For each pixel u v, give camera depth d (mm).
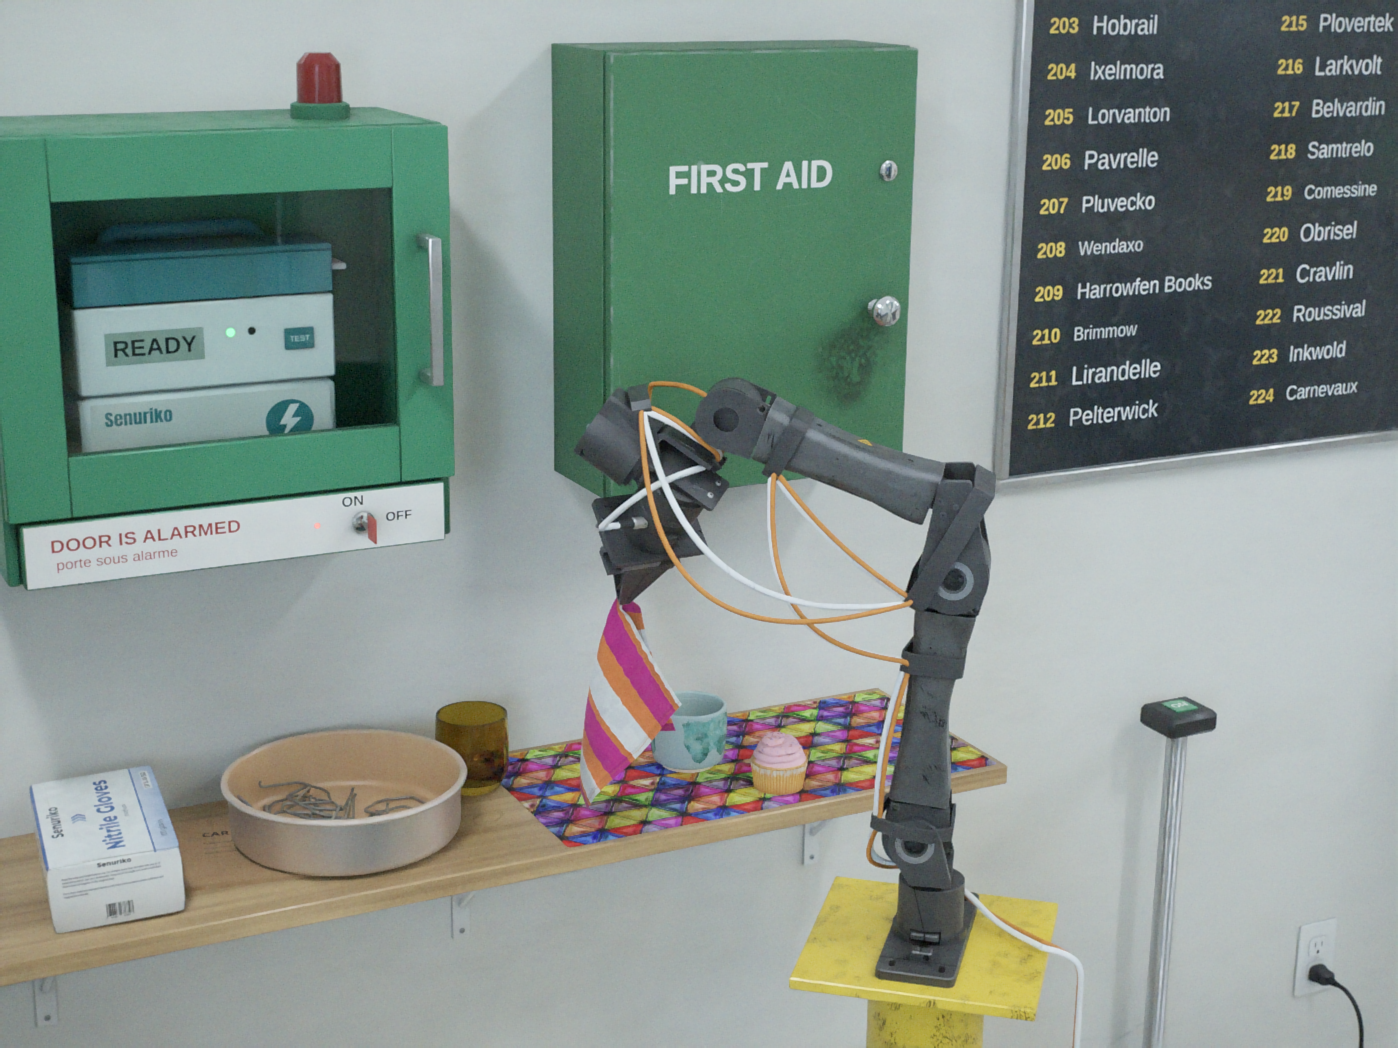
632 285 2130
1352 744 2996
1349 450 2851
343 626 2240
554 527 2326
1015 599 2650
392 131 1915
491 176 2191
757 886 2577
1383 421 2858
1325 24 2640
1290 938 3038
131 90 2003
